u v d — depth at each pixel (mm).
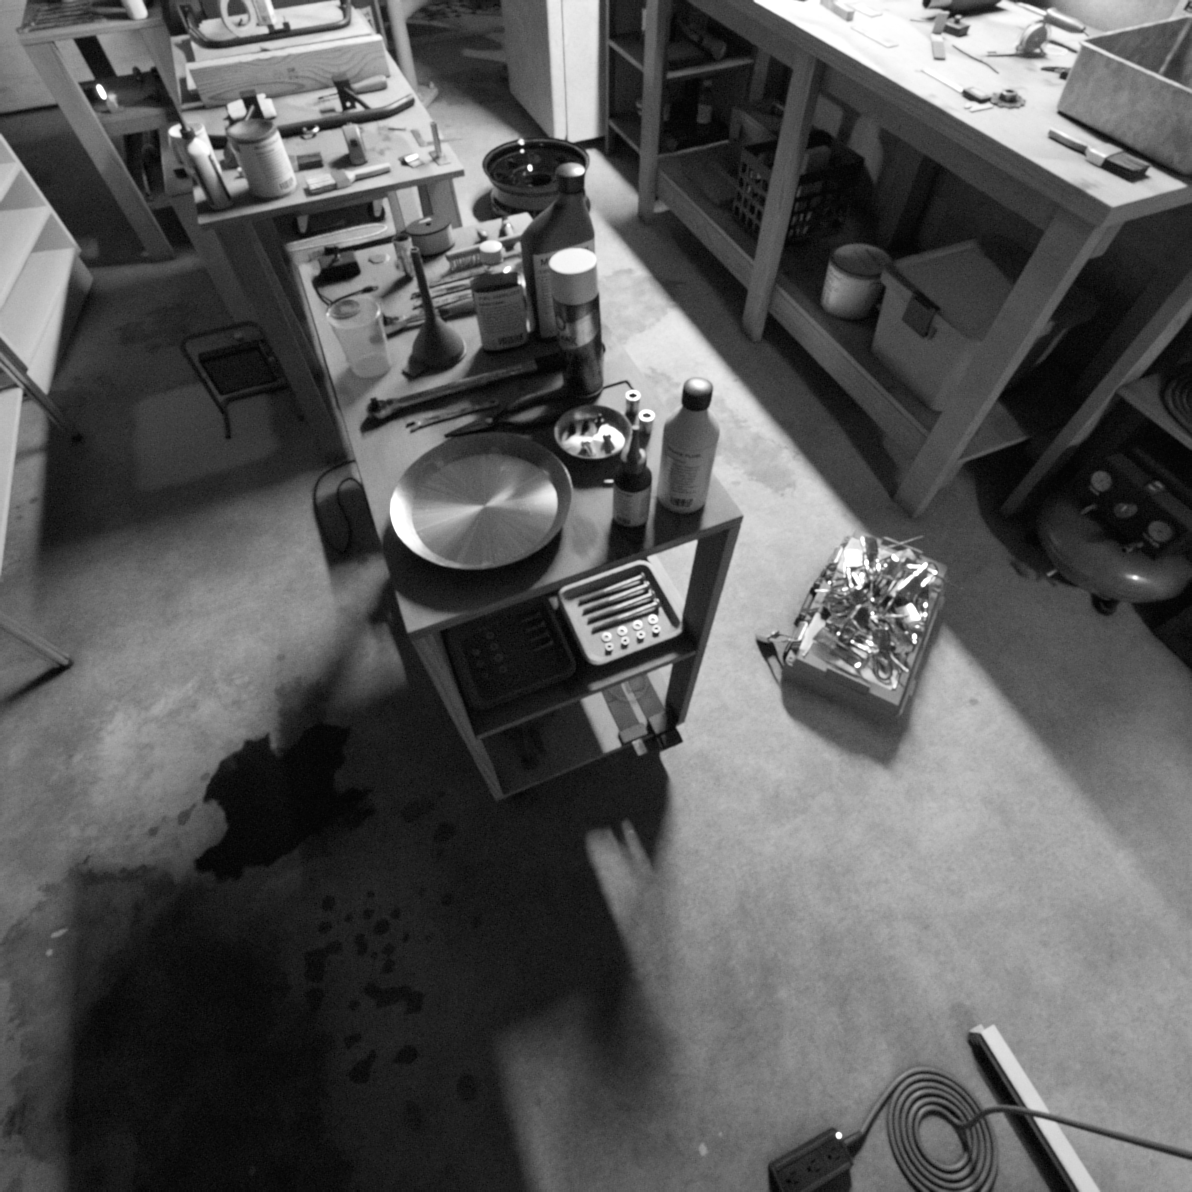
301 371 1846
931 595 1590
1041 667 1616
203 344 2400
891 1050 1193
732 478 1985
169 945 1308
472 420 910
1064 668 1613
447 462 848
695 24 2696
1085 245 1204
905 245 2266
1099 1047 1190
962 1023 1214
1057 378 1873
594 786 1471
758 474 1992
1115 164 1161
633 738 1357
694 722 1552
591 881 1361
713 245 2436
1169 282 1514
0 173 2230
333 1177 1109
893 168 2232
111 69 2812
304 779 1491
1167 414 1424
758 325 2291
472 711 1042
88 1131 1149
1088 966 1261
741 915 1321
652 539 788
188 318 2491
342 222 2841
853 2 1678
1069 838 1392
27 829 1440
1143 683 1587
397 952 1295
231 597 1774
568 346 861
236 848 1409
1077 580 1632
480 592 750
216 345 2395
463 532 785
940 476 1734
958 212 2061
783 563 1805
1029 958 1270
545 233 870
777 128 2376
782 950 1285
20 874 1388
